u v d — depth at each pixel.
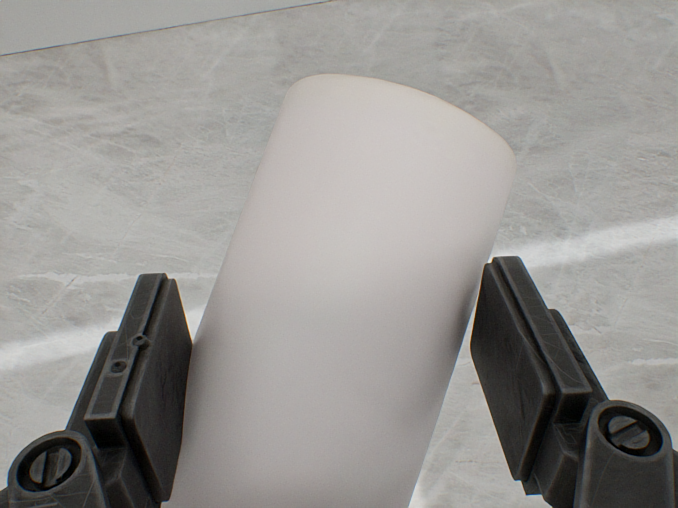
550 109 0.448
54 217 0.426
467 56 0.454
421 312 0.115
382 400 0.113
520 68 0.453
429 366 0.119
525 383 0.099
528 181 0.438
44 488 0.082
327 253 0.113
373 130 0.115
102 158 0.434
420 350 0.116
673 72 0.456
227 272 0.127
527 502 0.399
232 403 0.113
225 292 0.124
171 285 0.116
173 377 0.114
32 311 0.414
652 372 0.416
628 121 0.448
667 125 0.448
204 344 0.124
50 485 0.082
